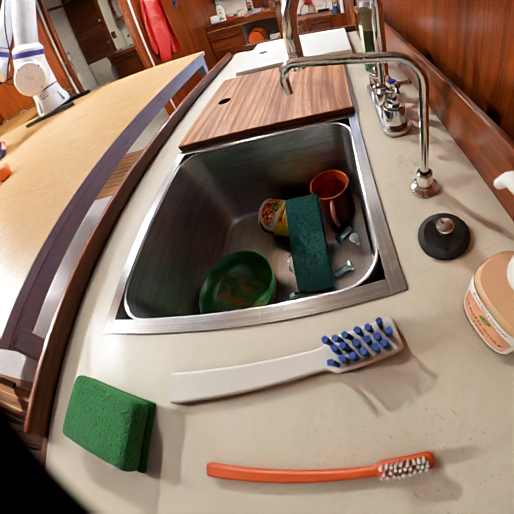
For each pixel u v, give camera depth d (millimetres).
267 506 69
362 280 241
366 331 192
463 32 412
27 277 128
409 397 153
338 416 138
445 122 446
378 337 172
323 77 621
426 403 149
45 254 177
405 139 432
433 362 177
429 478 101
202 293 320
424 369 172
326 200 461
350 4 1888
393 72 667
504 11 297
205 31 2541
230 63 844
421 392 157
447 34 472
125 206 293
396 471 97
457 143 413
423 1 548
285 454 107
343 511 77
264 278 395
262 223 445
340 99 521
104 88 792
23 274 125
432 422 137
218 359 160
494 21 323
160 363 139
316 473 96
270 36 3147
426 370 171
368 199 327
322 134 488
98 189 351
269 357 171
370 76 539
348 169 541
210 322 185
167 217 314
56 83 632
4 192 229
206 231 409
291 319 203
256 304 362
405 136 438
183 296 285
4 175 258
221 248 439
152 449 73
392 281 238
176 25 1922
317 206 448
